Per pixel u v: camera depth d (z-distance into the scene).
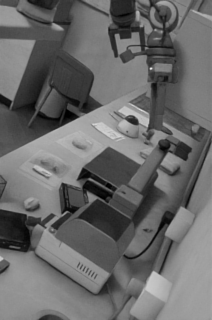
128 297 0.809
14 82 3.834
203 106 1.079
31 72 3.919
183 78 1.076
